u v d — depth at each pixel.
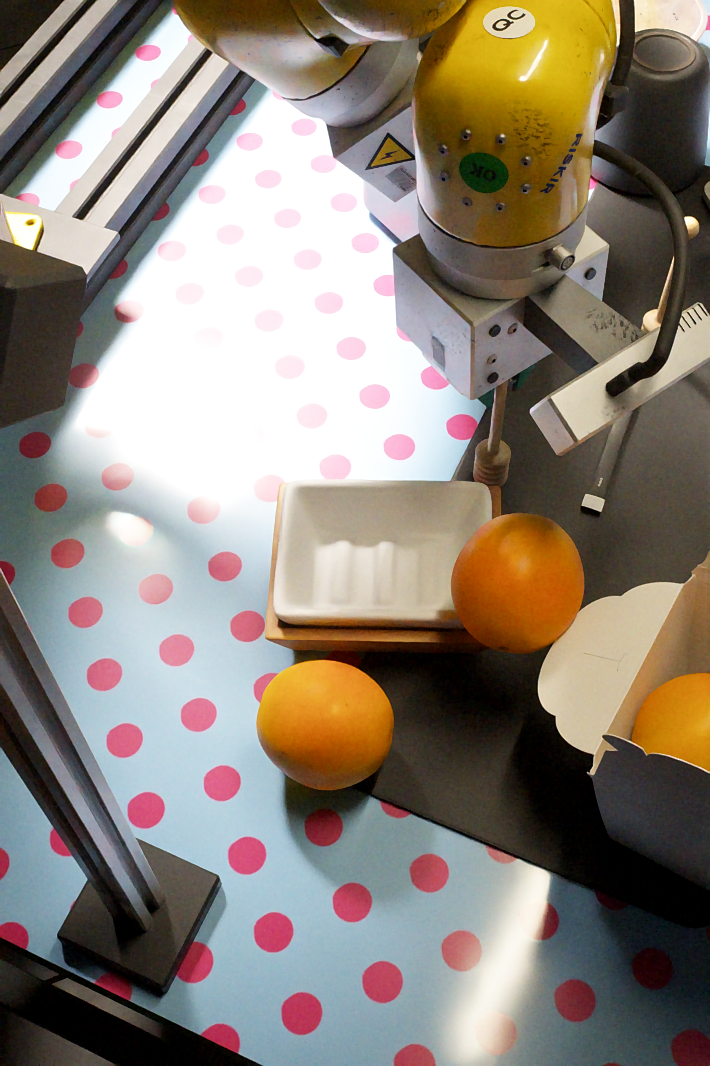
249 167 0.909
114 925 0.620
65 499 0.764
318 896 0.638
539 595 0.605
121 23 0.971
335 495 0.710
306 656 0.708
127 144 0.865
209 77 0.900
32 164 0.915
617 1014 0.606
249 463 0.775
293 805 0.663
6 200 0.831
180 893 0.628
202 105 0.890
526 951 0.622
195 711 0.691
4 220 0.752
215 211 0.887
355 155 0.675
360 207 0.886
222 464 0.775
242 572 0.736
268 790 0.667
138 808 0.663
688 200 0.882
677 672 0.661
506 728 0.681
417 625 0.670
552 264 0.570
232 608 0.724
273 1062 0.597
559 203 0.543
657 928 0.627
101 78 0.962
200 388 0.806
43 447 0.784
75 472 0.774
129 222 0.860
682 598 0.625
